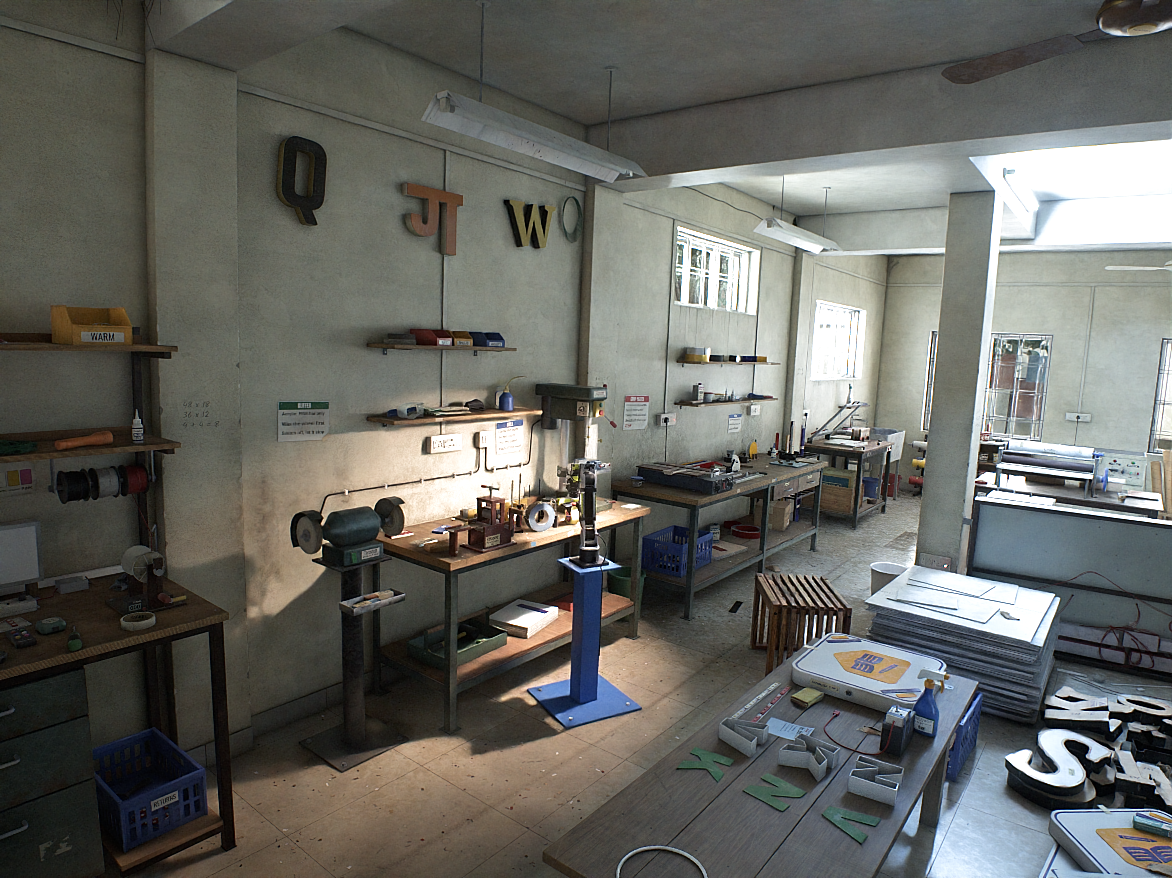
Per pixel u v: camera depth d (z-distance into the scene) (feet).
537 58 10.904
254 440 9.657
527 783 9.337
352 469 10.939
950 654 11.866
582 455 15.067
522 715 11.077
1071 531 13.705
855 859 5.741
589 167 11.506
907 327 30.566
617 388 16.128
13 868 6.169
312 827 8.254
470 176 12.097
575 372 14.900
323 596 10.776
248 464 9.627
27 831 6.240
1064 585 13.776
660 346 17.323
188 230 8.425
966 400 14.436
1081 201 18.115
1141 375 25.614
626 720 11.052
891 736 7.310
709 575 15.937
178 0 7.414
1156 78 8.768
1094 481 18.078
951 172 12.661
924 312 30.093
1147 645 13.010
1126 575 13.268
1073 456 18.963
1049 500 15.119
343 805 8.692
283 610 10.273
